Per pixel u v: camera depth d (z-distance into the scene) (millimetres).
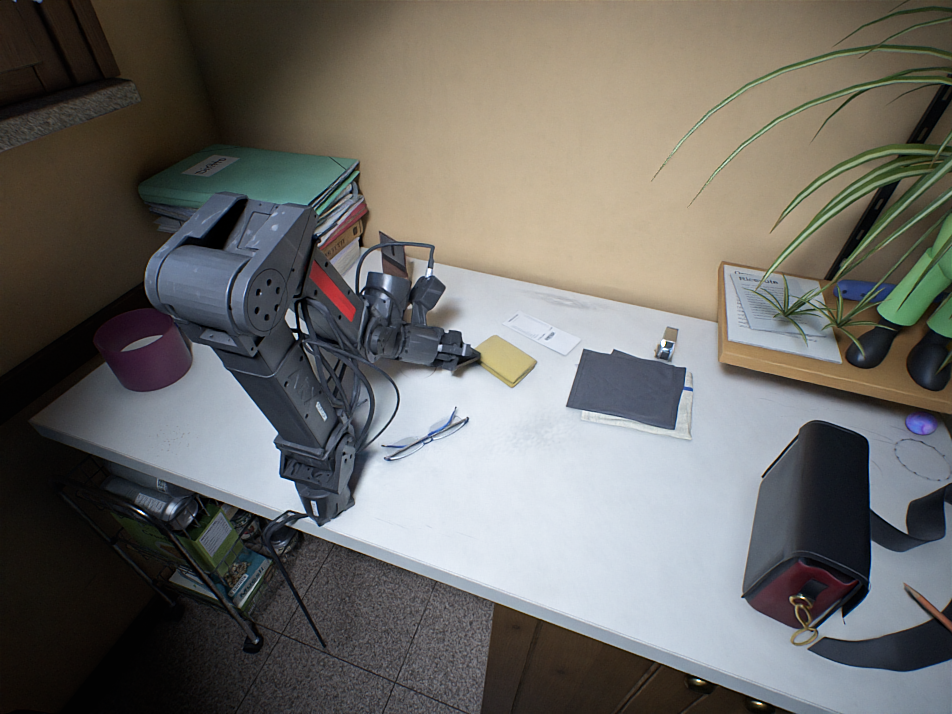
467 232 1033
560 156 871
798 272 864
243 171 927
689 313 985
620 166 848
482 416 778
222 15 909
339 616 1277
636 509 666
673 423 764
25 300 802
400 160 978
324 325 541
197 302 362
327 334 575
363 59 875
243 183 885
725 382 843
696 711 689
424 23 806
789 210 554
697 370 863
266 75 956
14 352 805
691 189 834
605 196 890
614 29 728
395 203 1046
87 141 831
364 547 637
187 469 697
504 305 986
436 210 1024
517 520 651
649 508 668
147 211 964
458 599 1314
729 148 777
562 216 941
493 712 1062
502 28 774
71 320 878
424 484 687
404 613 1286
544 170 896
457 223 1027
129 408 774
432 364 764
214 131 1064
